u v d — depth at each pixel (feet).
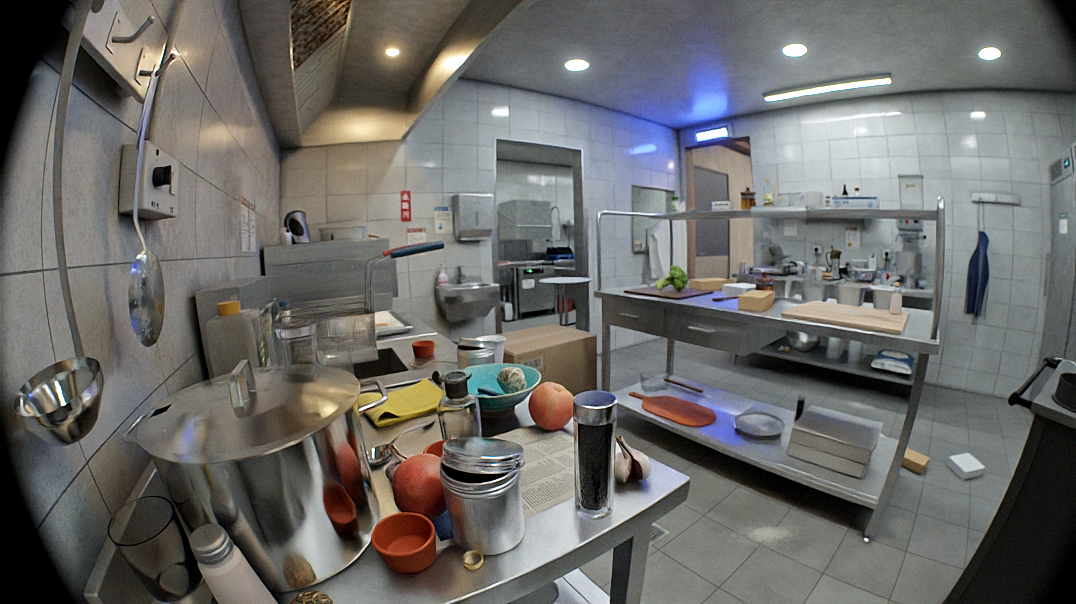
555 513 1.348
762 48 6.798
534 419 2.027
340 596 0.817
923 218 3.806
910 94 6.783
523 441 1.936
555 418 1.970
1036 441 1.131
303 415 0.942
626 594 1.568
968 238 6.213
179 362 1.509
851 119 8.570
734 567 3.571
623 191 12.734
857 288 4.806
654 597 3.316
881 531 3.375
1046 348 3.948
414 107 7.486
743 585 3.253
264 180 4.900
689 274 14.907
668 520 4.659
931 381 7.368
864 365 8.048
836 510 4.107
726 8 5.470
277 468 0.775
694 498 5.088
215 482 0.648
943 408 5.989
